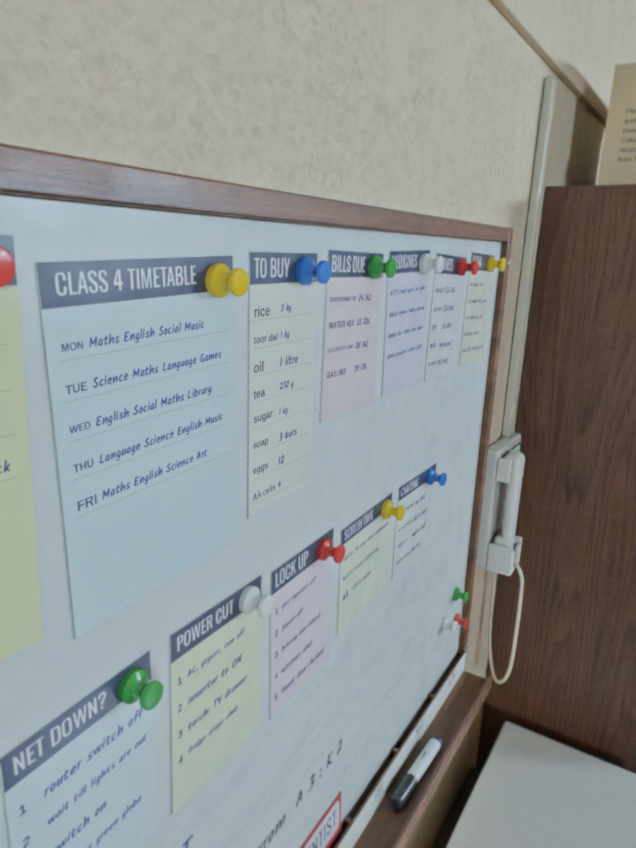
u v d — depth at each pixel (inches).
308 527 23.06
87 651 15.00
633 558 46.72
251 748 22.22
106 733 15.95
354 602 27.55
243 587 20.05
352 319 23.18
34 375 12.59
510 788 45.58
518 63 35.52
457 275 31.64
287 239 19.01
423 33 25.28
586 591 48.98
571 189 43.91
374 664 30.93
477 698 40.60
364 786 32.50
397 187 25.61
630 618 47.71
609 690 49.65
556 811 43.93
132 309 14.35
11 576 12.87
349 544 26.16
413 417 29.94
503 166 36.39
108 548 14.93
